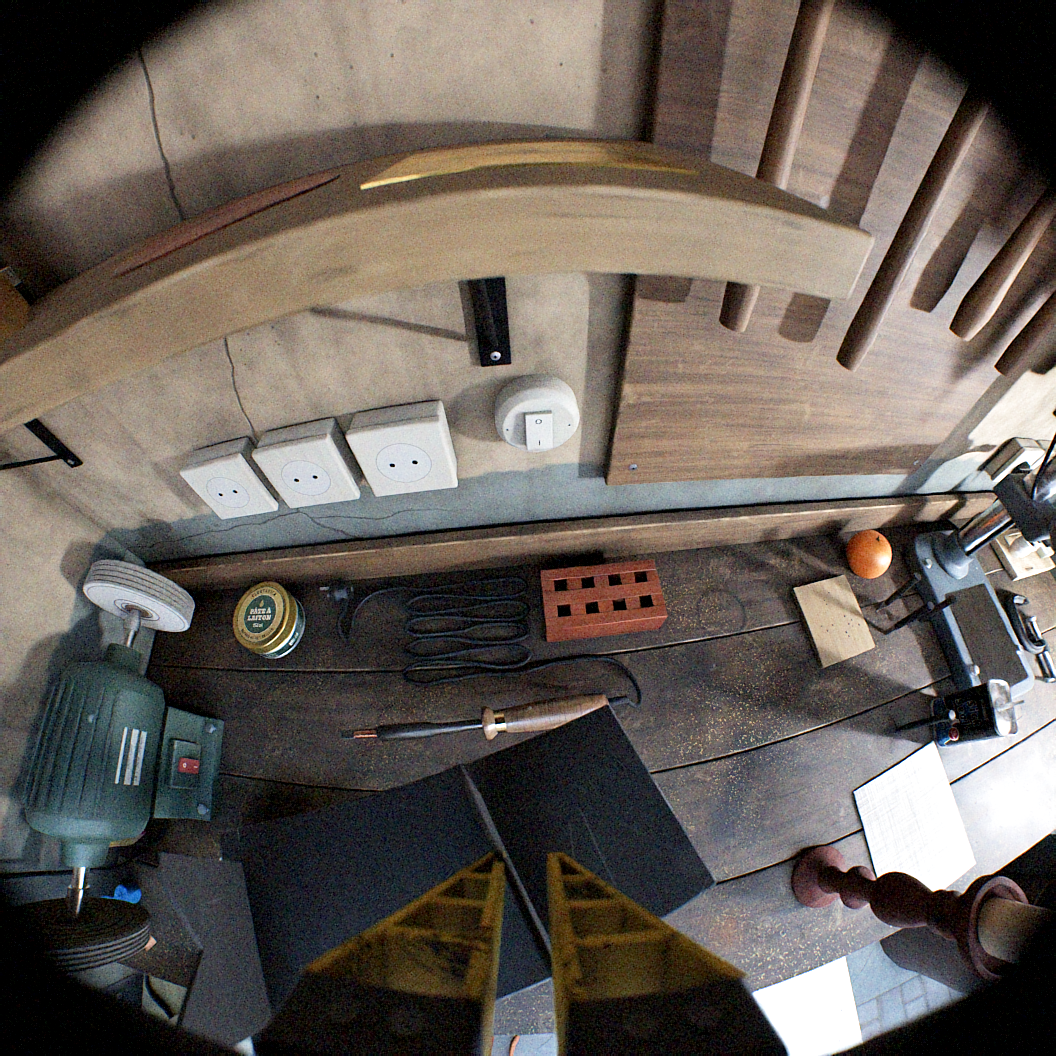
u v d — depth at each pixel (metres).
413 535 0.487
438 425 0.313
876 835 0.316
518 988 0.086
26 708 0.249
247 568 0.483
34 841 0.213
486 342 0.283
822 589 0.491
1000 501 0.358
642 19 0.105
